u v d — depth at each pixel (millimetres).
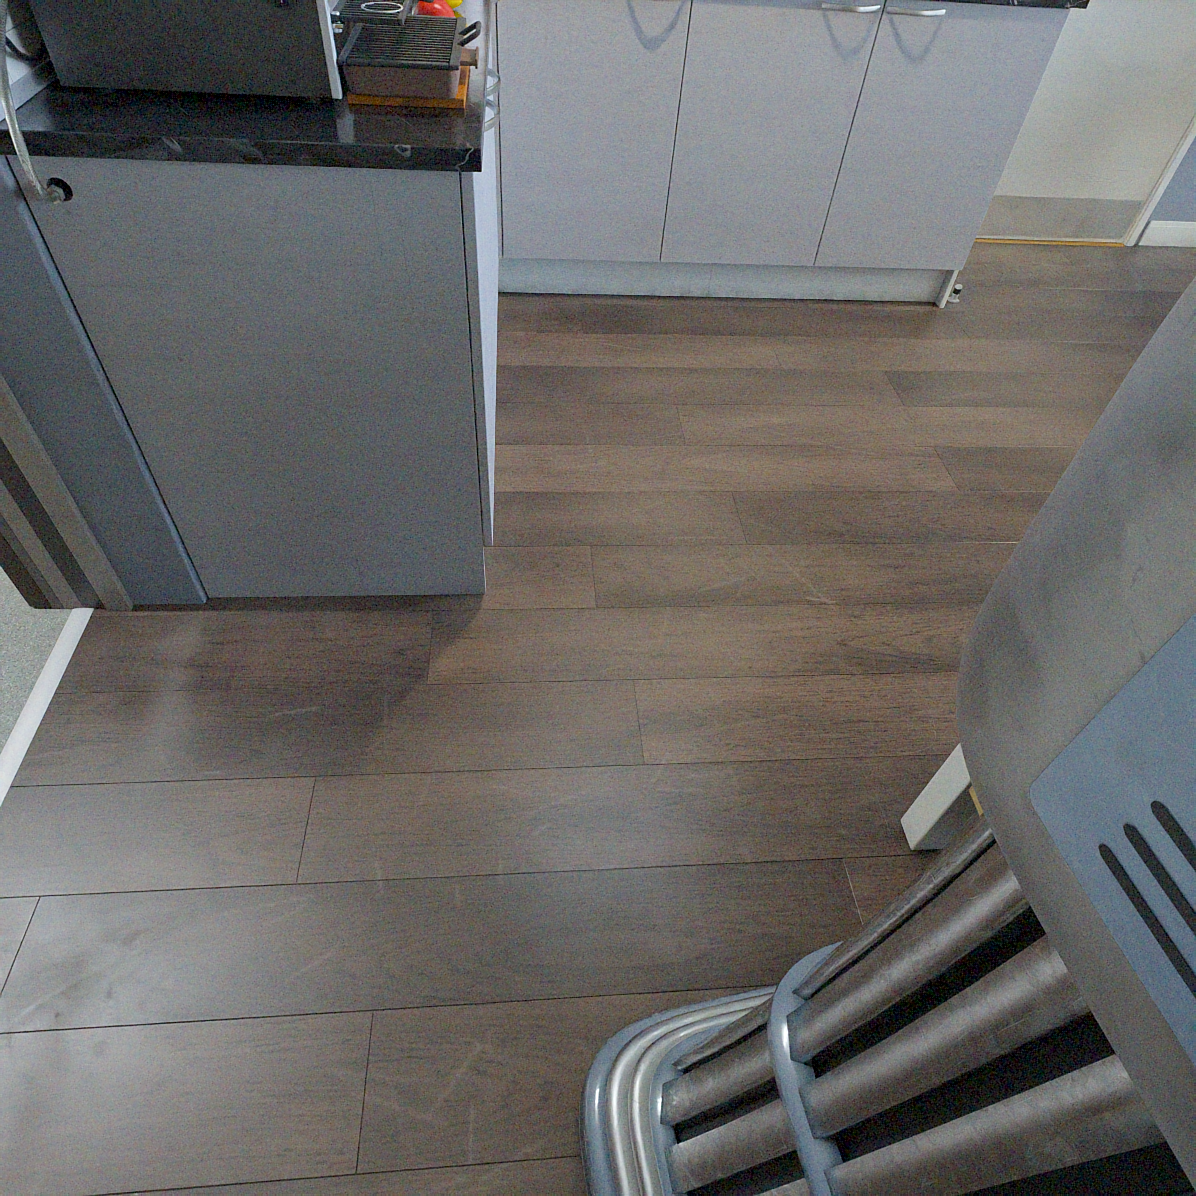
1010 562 281
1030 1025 330
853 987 487
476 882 1254
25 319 1138
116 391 1253
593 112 2154
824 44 2075
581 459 2007
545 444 2041
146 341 1194
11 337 1157
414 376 1272
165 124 1004
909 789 1415
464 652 1564
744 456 2058
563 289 2587
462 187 1063
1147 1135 276
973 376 2402
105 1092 1035
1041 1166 331
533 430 2079
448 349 1241
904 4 2022
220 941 1170
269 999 1121
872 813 1378
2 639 1518
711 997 1159
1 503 1370
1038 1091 329
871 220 2433
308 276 1138
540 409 2146
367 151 1007
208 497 1426
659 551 1795
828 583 1758
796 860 1312
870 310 2653
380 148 1005
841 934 1233
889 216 2428
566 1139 1030
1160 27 2607
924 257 2535
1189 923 199
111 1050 1067
